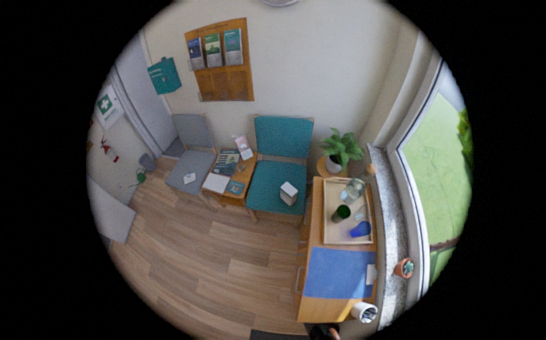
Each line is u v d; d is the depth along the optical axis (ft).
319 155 4.201
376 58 1.835
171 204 4.840
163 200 4.918
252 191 3.593
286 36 1.920
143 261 3.184
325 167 3.487
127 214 3.744
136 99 4.083
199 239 4.118
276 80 2.658
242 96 3.015
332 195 2.364
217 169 3.963
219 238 4.206
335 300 1.347
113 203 3.065
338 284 1.489
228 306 2.824
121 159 4.179
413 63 1.225
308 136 3.338
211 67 2.482
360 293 1.349
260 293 3.177
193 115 3.384
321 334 1.707
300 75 2.491
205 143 4.030
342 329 1.513
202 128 3.625
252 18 1.686
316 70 2.347
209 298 2.910
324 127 3.382
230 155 4.288
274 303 2.982
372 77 2.150
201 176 3.852
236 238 4.240
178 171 3.961
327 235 1.951
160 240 3.875
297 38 1.922
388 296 1.032
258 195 3.517
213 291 3.083
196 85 2.910
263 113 3.376
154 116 5.431
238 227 4.475
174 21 1.535
